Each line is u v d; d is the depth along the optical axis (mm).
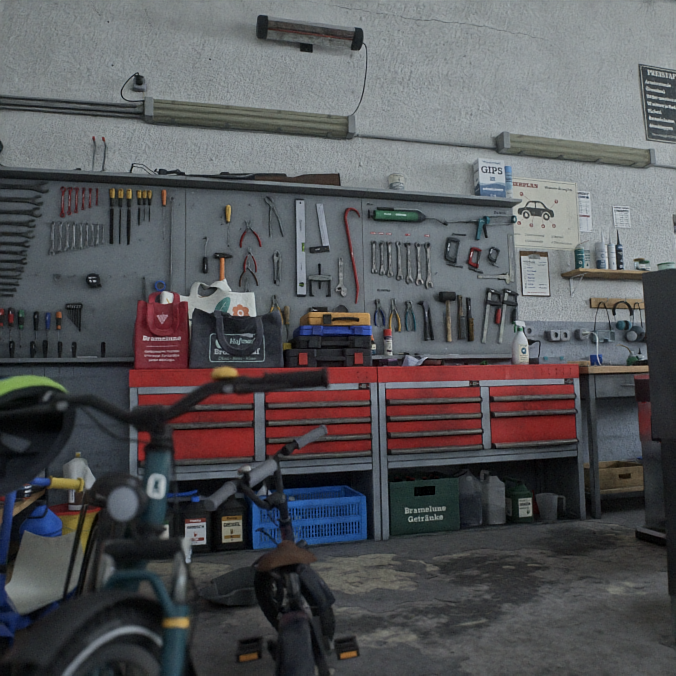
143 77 3364
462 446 3220
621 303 4113
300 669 1093
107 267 3255
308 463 3020
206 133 3499
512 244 3919
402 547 2938
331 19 3772
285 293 3498
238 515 2937
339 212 3630
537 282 3967
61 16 3340
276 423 2969
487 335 3810
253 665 1688
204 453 2893
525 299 3942
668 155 4375
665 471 1766
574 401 3454
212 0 3582
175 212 3377
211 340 2987
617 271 3913
